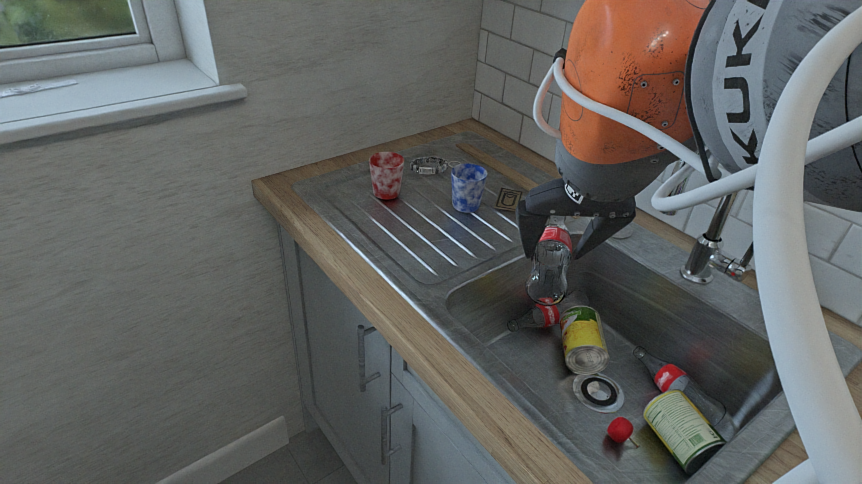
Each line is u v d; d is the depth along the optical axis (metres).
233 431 1.547
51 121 0.887
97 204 1.020
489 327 1.049
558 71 0.454
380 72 1.249
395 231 1.064
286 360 1.534
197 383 1.379
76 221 1.014
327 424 1.505
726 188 0.221
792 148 0.103
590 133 0.445
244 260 1.279
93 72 1.058
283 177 1.199
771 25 0.239
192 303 1.252
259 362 1.474
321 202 1.122
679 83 0.382
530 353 1.051
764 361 0.884
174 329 1.258
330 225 1.060
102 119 0.923
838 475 0.071
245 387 1.489
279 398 1.596
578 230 1.085
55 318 1.081
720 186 0.224
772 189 0.097
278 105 1.137
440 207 1.135
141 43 1.103
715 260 0.933
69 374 1.158
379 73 1.248
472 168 1.132
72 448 1.254
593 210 0.609
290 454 1.674
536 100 0.497
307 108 1.181
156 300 1.193
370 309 0.893
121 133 0.985
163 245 1.138
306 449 1.689
